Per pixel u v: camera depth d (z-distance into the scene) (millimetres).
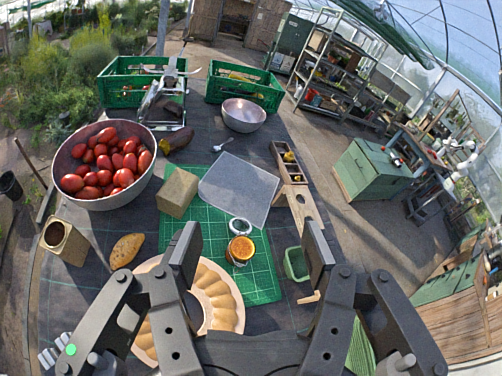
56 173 332
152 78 645
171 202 433
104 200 333
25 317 429
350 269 71
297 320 393
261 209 580
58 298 243
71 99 1471
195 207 520
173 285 66
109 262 351
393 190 1964
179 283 77
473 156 1278
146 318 264
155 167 566
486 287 505
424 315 839
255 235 520
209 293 333
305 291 451
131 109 714
